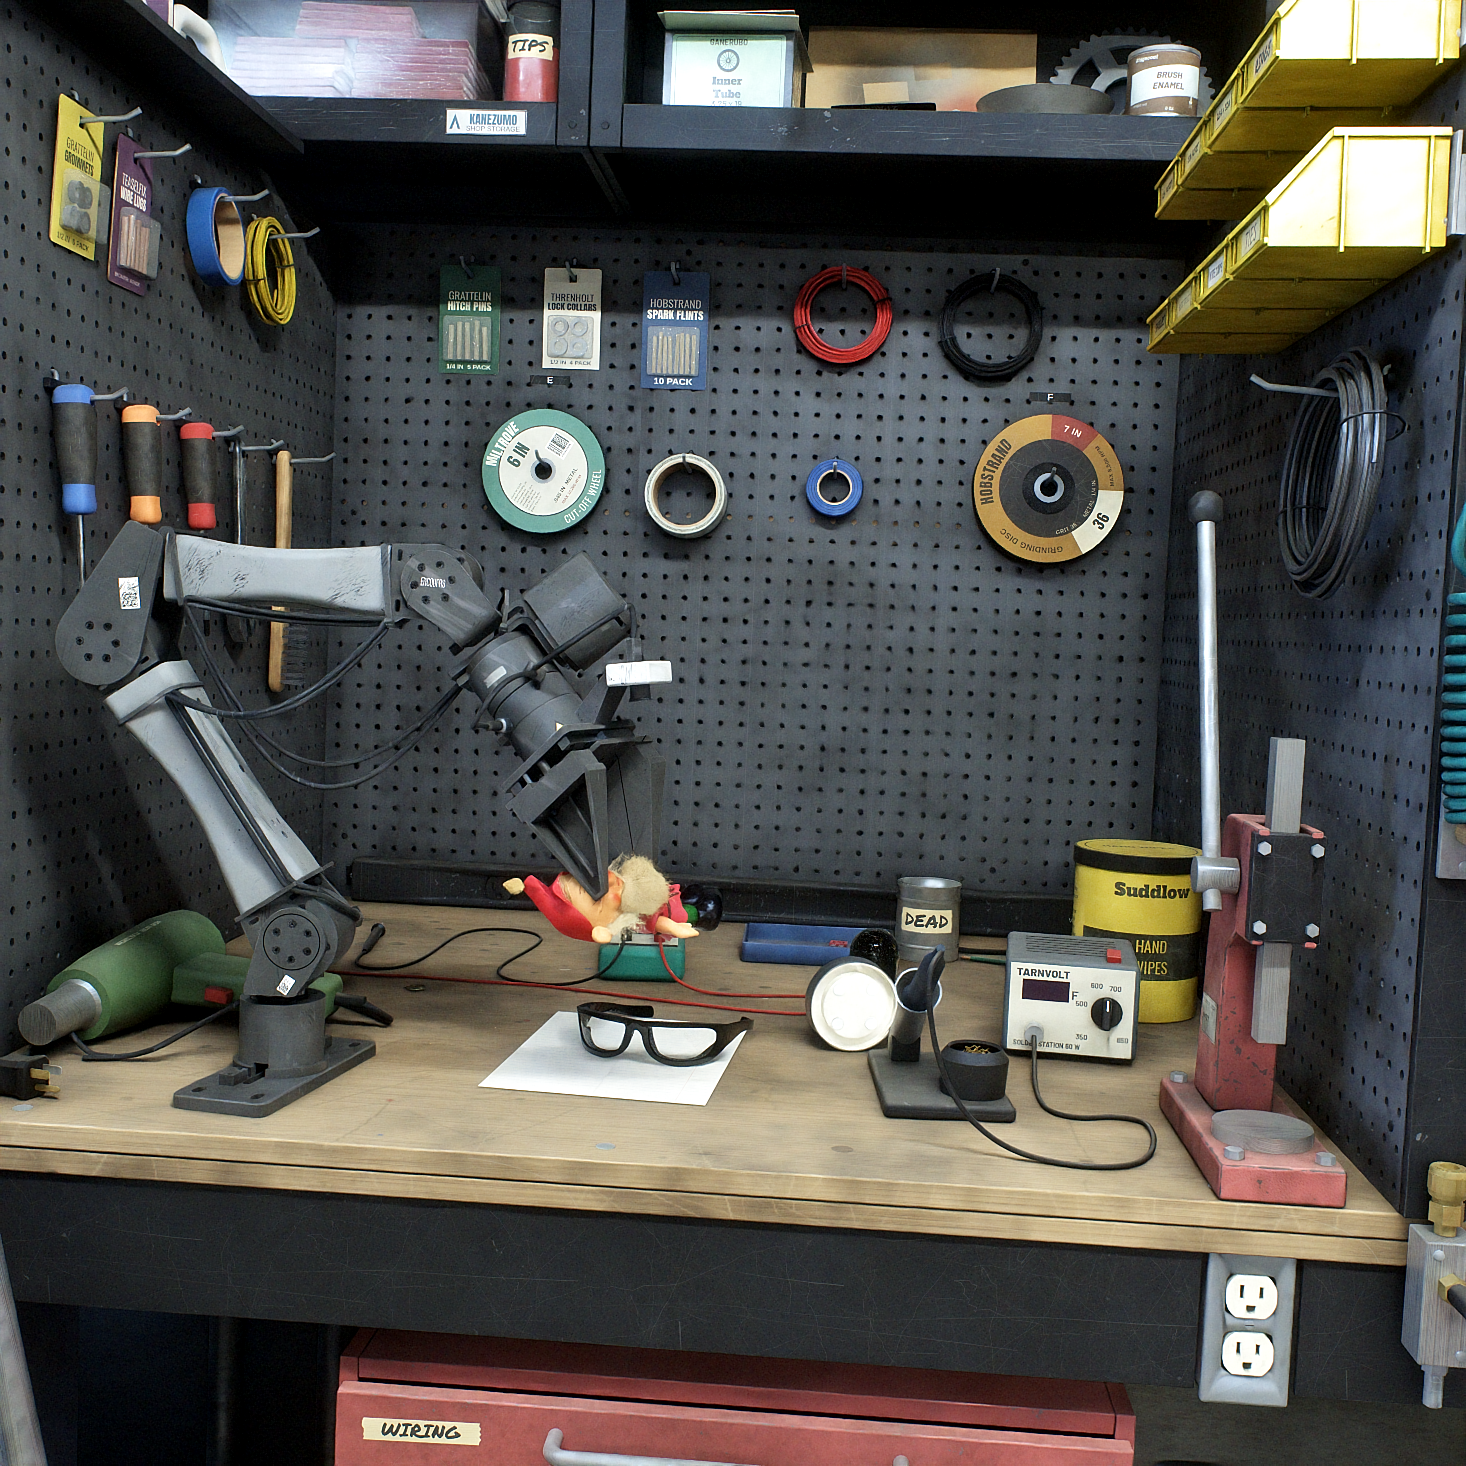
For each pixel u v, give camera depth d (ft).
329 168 6.415
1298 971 4.402
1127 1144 3.947
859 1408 3.765
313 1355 7.042
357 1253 3.738
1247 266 3.684
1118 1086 4.453
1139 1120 4.112
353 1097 4.052
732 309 6.579
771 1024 4.969
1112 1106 4.261
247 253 5.557
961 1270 3.642
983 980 5.726
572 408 6.649
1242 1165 3.569
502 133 5.589
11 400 4.163
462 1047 4.557
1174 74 5.463
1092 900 5.259
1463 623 3.242
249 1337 7.057
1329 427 4.071
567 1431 3.763
